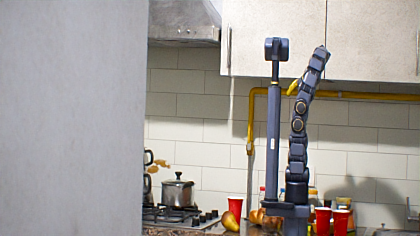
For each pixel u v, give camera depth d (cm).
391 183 395.7
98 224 115.5
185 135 422.6
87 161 110.9
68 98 104.1
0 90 86.7
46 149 98.3
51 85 99.0
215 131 418.5
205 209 419.9
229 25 378.9
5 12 87.1
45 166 98.1
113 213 121.2
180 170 423.3
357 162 400.0
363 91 399.3
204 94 420.0
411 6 361.8
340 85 402.2
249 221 401.7
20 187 91.9
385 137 396.5
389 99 392.3
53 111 99.9
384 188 396.6
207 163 419.6
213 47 408.9
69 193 105.3
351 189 400.8
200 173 420.5
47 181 98.8
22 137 92.0
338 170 402.4
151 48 427.3
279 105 320.5
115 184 121.6
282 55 324.8
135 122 129.4
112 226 120.9
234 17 382.7
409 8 362.0
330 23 371.2
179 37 376.1
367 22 366.9
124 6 122.7
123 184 125.0
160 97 426.1
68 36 103.4
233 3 382.9
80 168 108.6
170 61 424.7
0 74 86.6
